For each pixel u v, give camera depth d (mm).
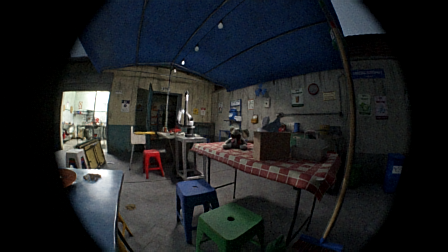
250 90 3749
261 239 561
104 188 242
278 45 2017
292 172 527
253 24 1633
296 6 1065
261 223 561
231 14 1487
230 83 4175
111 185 276
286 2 1054
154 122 7004
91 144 1453
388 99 1069
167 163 2856
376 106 1303
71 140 2876
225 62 2922
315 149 719
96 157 1557
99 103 4602
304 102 2520
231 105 4317
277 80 3038
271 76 3131
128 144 3361
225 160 886
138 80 3481
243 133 1295
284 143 838
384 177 1058
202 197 853
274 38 1838
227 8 1378
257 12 1367
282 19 1390
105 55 1502
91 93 4128
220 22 1259
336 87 1945
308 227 827
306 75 2441
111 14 684
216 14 1514
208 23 1725
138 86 3506
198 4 1214
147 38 1687
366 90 1446
